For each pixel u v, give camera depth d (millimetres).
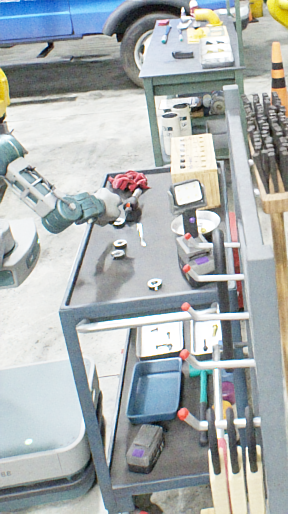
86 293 1690
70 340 1633
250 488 915
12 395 2193
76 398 2165
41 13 5926
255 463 901
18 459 1941
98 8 5974
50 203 1557
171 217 2065
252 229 848
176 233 1912
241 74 3778
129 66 6144
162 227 2005
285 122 984
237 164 1052
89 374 2273
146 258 1838
